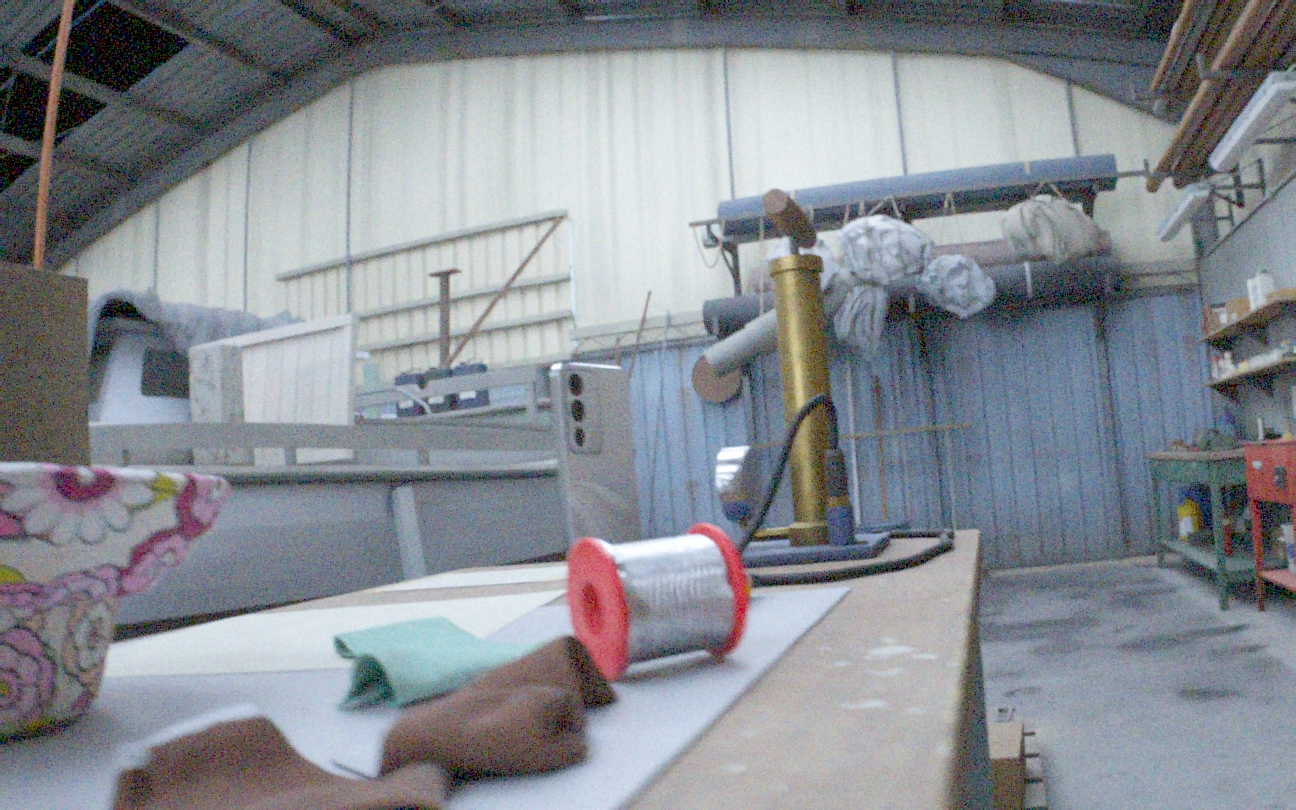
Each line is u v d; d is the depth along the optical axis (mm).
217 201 8702
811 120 7959
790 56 7976
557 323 8172
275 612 702
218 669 415
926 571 668
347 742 276
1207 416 7623
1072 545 7751
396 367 8372
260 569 2861
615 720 299
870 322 6291
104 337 4366
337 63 8296
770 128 8004
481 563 4044
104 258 8924
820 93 7953
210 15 6834
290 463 2884
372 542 3246
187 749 200
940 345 7777
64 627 274
